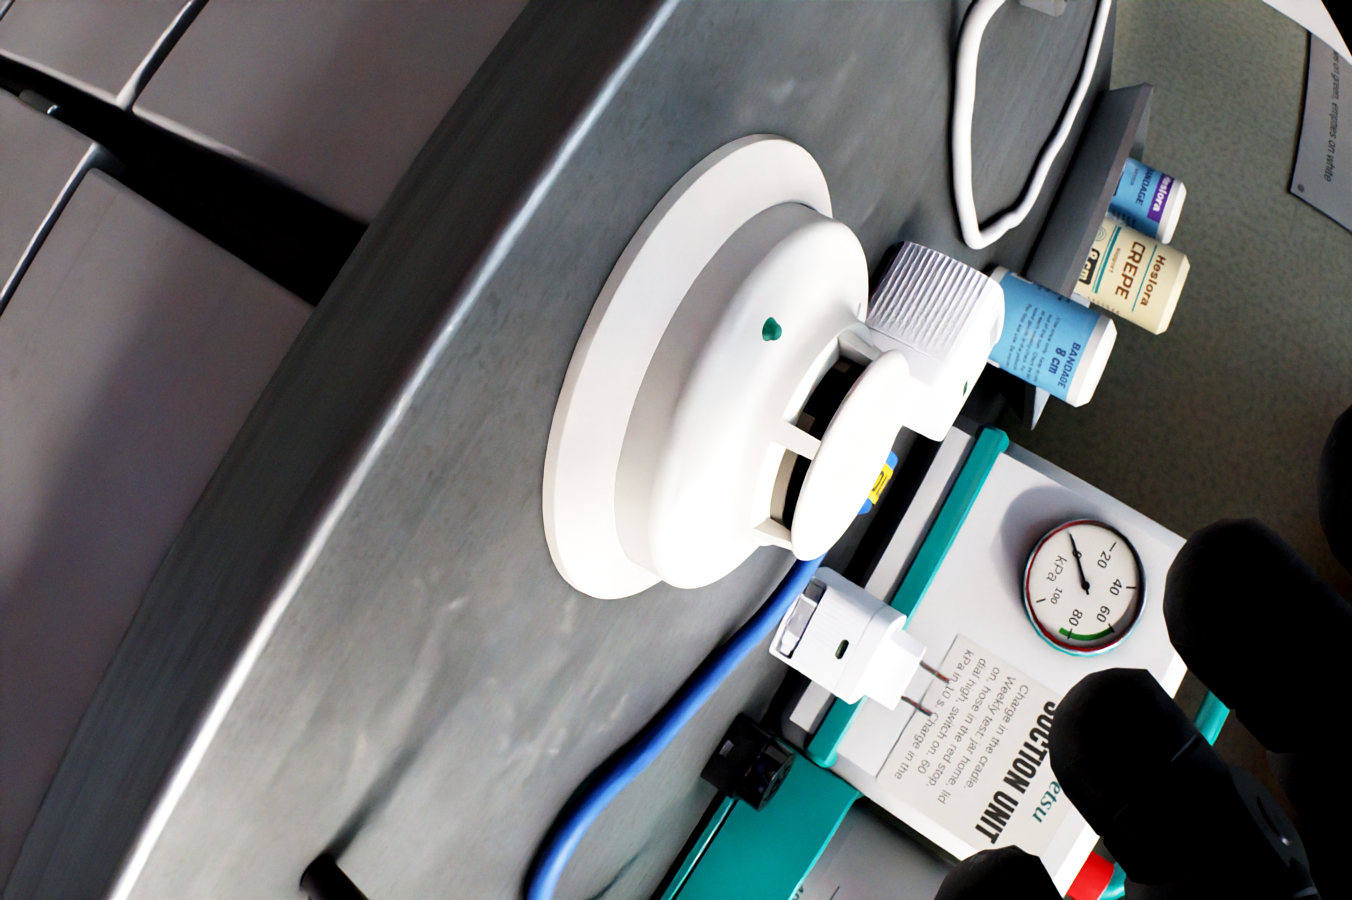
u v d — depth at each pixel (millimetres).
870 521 504
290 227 226
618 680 304
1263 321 678
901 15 251
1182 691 630
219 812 169
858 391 205
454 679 219
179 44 251
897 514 502
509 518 206
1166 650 415
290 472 165
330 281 213
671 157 192
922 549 485
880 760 466
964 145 328
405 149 189
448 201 171
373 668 190
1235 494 653
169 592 169
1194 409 688
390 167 190
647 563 232
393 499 171
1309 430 634
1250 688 99
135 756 161
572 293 187
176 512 184
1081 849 413
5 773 185
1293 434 641
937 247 380
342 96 205
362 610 179
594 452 208
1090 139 558
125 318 214
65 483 204
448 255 166
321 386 169
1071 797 131
